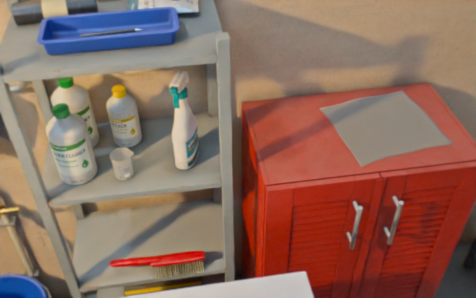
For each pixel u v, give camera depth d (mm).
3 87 1082
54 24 1174
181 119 1312
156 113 1585
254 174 1486
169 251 1666
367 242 1507
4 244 1864
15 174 1660
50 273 2008
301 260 1535
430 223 1504
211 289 1307
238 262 2137
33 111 1516
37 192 1287
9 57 1120
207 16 1243
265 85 1576
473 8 1505
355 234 1407
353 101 1578
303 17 1444
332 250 1526
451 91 1700
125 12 1182
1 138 1561
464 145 1419
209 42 1151
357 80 1614
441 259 1630
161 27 1199
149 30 1189
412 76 1636
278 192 1318
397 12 1477
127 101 1394
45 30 1136
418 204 1445
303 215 1397
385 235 1505
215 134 1506
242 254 2071
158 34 1110
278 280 1323
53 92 1484
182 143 1331
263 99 1609
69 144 1269
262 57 1509
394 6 1463
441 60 1611
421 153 1398
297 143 1439
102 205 1808
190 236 1710
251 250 1759
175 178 1374
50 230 1382
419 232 1534
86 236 1719
